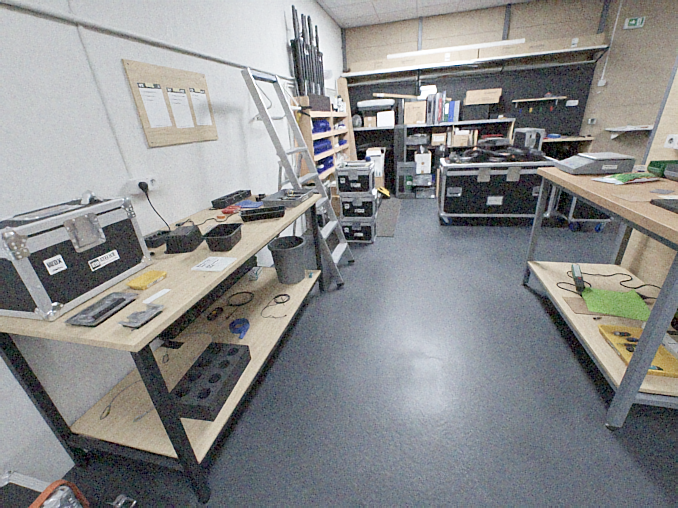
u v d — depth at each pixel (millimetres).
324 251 2371
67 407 1235
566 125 4886
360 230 3269
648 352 1079
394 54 4960
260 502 1099
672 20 4173
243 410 1460
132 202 1482
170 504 1112
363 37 5120
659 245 1823
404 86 5206
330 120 4112
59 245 874
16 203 1053
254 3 2479
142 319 813
